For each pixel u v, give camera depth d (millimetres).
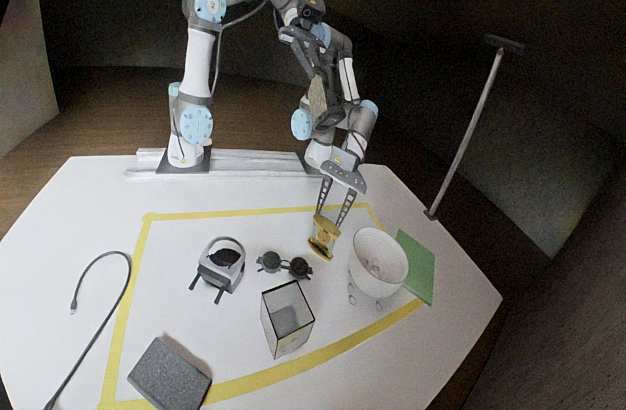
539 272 2475
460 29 3141
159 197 498
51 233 282
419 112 6408
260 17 5393
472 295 585
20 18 855
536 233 3435
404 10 3761
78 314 226
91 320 233
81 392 164
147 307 299
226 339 320
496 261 2278
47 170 1078
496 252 2470
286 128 3351
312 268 503
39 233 265
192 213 502
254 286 417
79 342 202
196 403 226
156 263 366
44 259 242
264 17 5444
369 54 7694
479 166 4712
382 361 371
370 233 537
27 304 179
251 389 277
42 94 1365
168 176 553
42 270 228
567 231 2822
